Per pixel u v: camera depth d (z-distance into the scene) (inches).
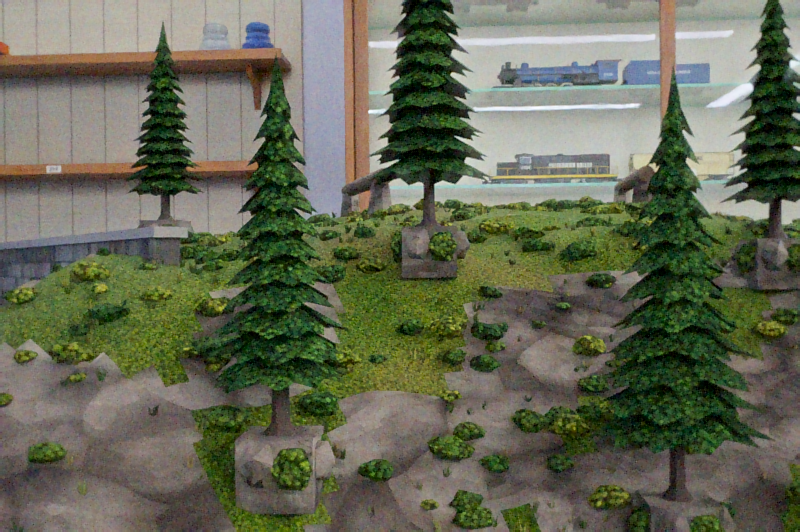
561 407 17.80
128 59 93.08
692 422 14.62
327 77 98.71
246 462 13.82
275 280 14.25
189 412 15.02
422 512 15.49
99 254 19.71
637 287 15.81
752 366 18.75
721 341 15.37
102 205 99.74
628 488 16.72
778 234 20.57
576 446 17.31
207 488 14.14
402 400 17.03
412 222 25.89
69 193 99.95
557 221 24.13
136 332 16.03
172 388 15.21
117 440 14.28
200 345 15.94
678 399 15.09
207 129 99.01
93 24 99.69
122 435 14.34
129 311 16.66
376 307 19.32
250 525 13.85
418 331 18.67
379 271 20.30
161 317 16.51
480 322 18.72
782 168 20.14
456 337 18.78
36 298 17.67
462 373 18.15
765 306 20.13
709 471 17.23
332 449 15.69
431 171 20.55
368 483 15.43
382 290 19.82
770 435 17.67
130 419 14.55
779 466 17.22
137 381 15.09
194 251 22.27
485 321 19.20
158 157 26.91
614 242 21.70
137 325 16.23
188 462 14.25
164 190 27.57
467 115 20.94
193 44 99.06
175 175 26.88
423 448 16.43
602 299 20.43
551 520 16.17
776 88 20.27
